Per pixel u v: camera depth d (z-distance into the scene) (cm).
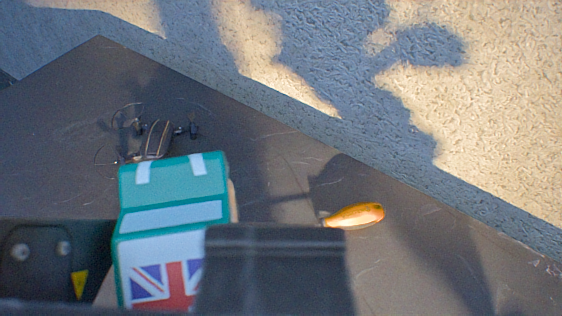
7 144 55.5
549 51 44.7
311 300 5.7
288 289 5.9
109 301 42.4
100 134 58.6
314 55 64.7
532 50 45.7
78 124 59.5
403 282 47.5
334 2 56.5
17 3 110.0
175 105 64.3
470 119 56.5
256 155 58.8
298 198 54.4
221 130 61.5
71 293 11.6
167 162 15.9
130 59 71.4
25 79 65.3
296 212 52.8
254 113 64.8
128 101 63.9
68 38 106.0
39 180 51.9
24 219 9.3
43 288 10.1
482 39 48.3
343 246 6.5
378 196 55.9
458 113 57.0
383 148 69.5
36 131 57.7
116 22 88.7
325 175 57.5
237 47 73.0
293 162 58.6
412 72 56.9
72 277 11.7
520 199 60.2
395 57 56.9
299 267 6.3
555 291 48.3
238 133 61.4
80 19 96.3
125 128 59.9
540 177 55.8
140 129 58.4
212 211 14.7
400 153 68.0
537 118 50.7
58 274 10.9
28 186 51.1
